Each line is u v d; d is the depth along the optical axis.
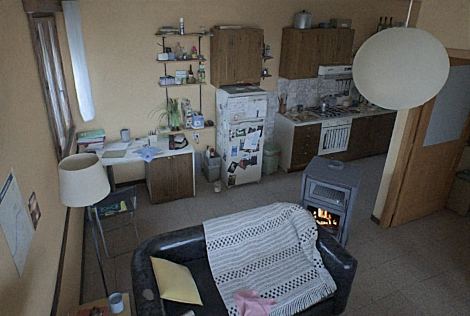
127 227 3.531
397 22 5.046
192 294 2.120
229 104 3.823
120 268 2.955
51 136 2.390
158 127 4.188
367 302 2.617
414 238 3.387
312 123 4.471
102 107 3.852
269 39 4.388
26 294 1.380
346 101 5.214
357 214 3.814
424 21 2.778
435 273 2.927
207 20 3.956
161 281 2.060
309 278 2.352
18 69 1.706
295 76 4.394
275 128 4.954
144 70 3.883
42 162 1.998
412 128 3.068
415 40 1.164
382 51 1.211
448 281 2.853
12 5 1.740
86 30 3.474
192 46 4.004
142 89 3.959
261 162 4.368
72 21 3.051
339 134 4.719
